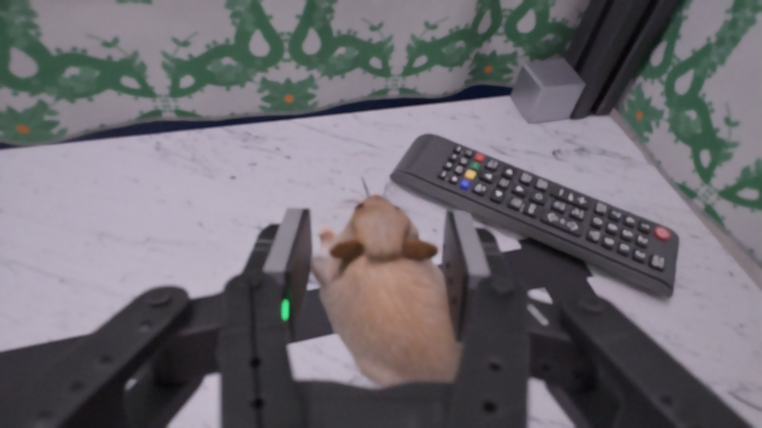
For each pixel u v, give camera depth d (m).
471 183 0.324
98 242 0.293
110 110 0.341
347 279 0.143
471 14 0.363
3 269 0.276
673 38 0.363
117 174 0.327
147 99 0.346
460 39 0.376
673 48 0.364
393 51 0.373
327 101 0.386
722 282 0.323
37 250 0.285
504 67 0.421
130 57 0.320
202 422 0.236
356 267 0.141
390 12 0.347
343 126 0.380
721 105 0.330
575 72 0.396
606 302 0.109
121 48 0.313
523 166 0.373
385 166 0.358
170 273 0.285
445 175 0.323
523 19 0.387
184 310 0.106
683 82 0.358
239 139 0.359
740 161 0.326
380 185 0.345
